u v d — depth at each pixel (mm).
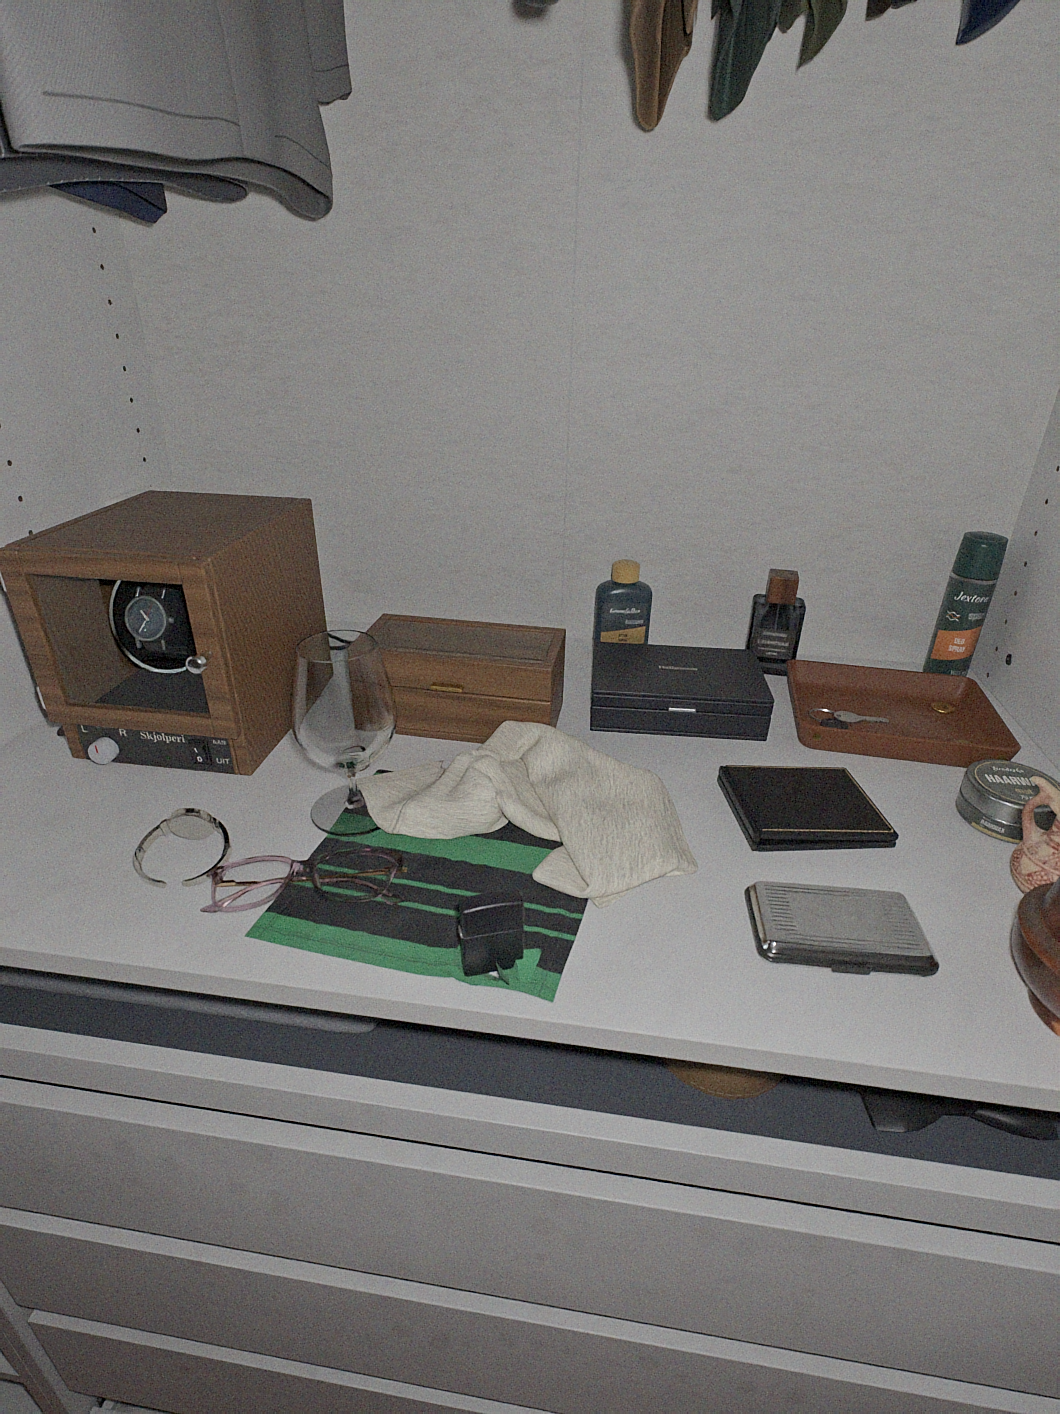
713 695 701
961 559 776
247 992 465
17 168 462
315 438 862
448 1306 617
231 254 785
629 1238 530
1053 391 734
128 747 649
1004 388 739
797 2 539
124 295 801
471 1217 547
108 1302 710
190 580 552
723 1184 485
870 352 742
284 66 541
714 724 712
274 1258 645
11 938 486
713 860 564
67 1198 625
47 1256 683
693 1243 521
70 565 561
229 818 600
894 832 574
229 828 589
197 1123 554
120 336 800
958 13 619
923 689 791
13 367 668
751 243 714
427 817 577
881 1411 592
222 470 897
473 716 692
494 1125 491
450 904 518
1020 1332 514
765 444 795
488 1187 526
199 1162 567
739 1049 424
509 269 754
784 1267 519
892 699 789
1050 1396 571
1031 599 751
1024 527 776
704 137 682
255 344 824
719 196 701
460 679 676
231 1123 555
